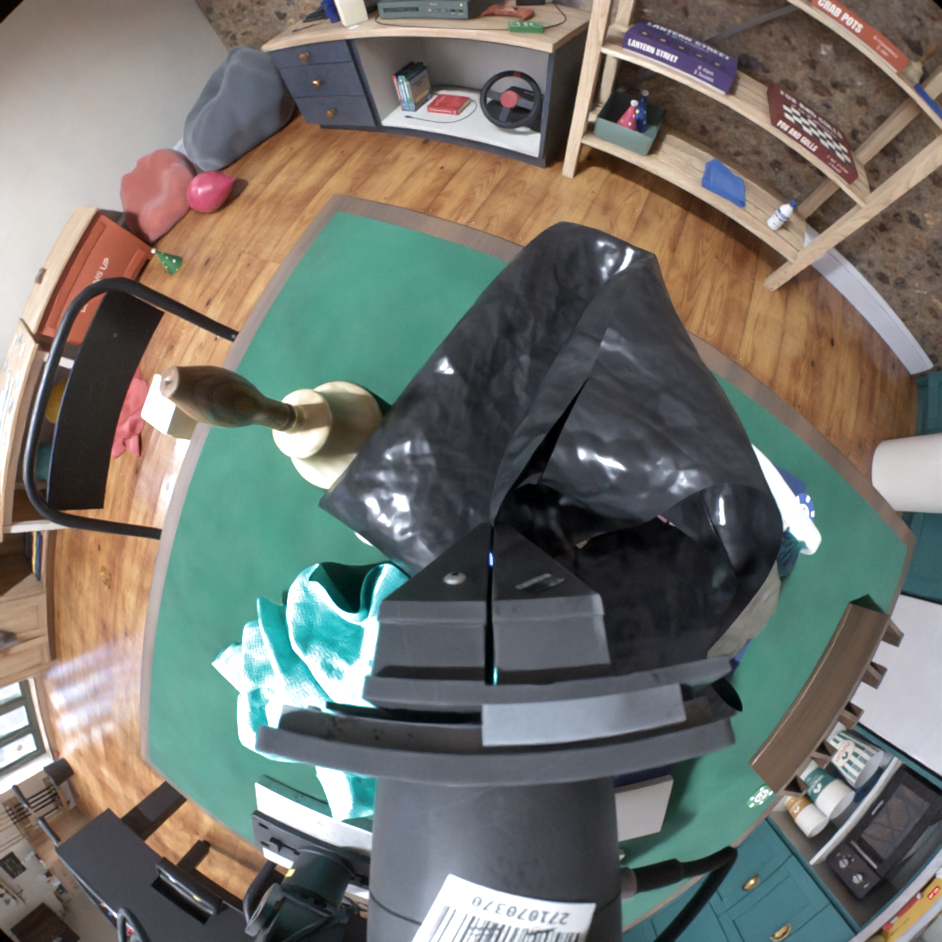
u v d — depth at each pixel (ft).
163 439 3.471
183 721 0.849
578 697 0.193
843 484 0.758
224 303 3.476
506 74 2.307
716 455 0.460
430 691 0.203
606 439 0.504
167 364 3.507
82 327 2.984
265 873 1.074
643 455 0.488
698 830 0.738
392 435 0.696
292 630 0.679
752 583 0.531
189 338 3.495
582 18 1.486
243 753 0.832
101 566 3.471
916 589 2.166
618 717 0.179
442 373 0.711
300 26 1.681
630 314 0.570
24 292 2.136
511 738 0.178
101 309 0.946
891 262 2.033
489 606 0.324
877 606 0.728
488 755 0.171
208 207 3.275
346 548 0.829
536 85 2.322
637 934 2.197
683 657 0.579
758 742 0.744
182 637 0.853
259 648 0.741
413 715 0.239
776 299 3.123
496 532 0.477
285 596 0.835
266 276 3.451
